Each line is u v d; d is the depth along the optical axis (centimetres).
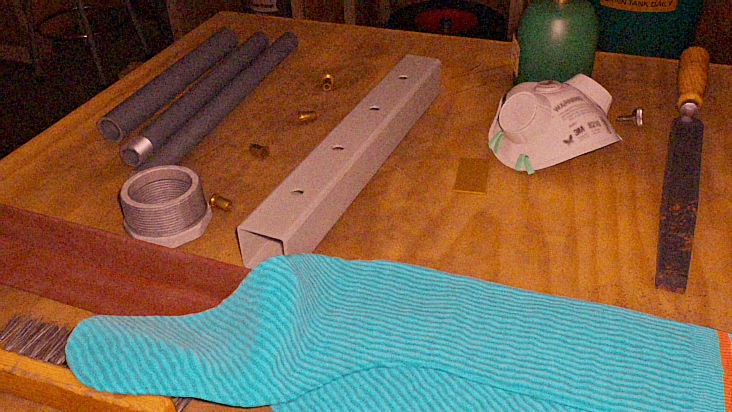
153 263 46.1
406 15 239.1
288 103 69.0
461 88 70.3
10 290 47.8
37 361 38.7
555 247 49.6
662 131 62.1
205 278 44.8
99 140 64.2
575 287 46.1
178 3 230.4
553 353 40.5
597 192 54.8
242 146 62.5
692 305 44.4
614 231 50.8
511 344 41.2
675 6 190.0
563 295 45.6
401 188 56.2
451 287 45.7
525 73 67.1
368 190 56.2
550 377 39.1
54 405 39.1
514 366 39.8
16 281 48.1
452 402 38.4
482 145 61.2
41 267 49.2
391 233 51.5
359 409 38.2
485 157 59.6
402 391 39.1
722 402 37.3
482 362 40.1
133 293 46.7
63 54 283.7
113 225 53.5
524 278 47.0
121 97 71.3
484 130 63.3
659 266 46.7
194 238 51.6
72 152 62.6
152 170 53.1
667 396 37.8
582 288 46.0
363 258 49.3
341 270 47.4
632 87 69.2
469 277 46.5
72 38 245.9
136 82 74.1
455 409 38.0
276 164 59.8
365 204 54.6
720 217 51.7
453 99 68.5
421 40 80.6
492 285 45.9
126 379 36.9
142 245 45.5
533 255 48.9
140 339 39.2
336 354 40.9
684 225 49.9
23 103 248.9
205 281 45.0
